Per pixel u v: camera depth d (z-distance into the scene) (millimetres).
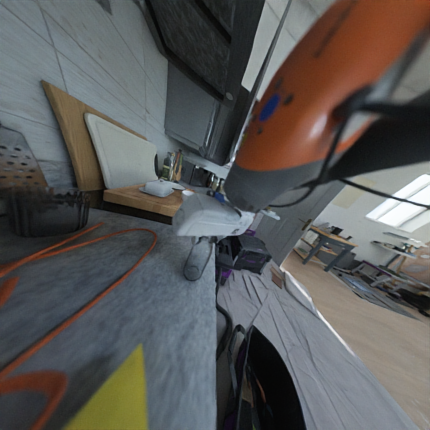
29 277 214
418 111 82
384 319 2010
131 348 175
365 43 88
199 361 184
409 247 3070
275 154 120
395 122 139
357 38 89
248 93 1368
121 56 509
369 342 1495
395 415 1082
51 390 142
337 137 101
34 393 151
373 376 1211
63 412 146
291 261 2333
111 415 125
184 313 216
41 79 360
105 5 180
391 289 3122
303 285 1757
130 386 134
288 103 107
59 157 409
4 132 271
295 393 679
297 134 108
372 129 153
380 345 1540
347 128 107
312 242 2362
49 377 150
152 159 758
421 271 3484
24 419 144
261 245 1594
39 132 370
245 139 150
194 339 197
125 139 538
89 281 219
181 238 390
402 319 2249
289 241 1869
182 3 493
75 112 398
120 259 261
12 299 195
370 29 87
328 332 1322
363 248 3091
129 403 129
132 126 598
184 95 814
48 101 372
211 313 231
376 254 3196
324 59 96
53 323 181
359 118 105
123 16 510
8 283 202
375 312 2060
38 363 161
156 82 695
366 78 94
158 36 613
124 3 513
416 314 2642
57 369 159
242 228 269
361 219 2732
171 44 640
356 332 1518
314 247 2345
